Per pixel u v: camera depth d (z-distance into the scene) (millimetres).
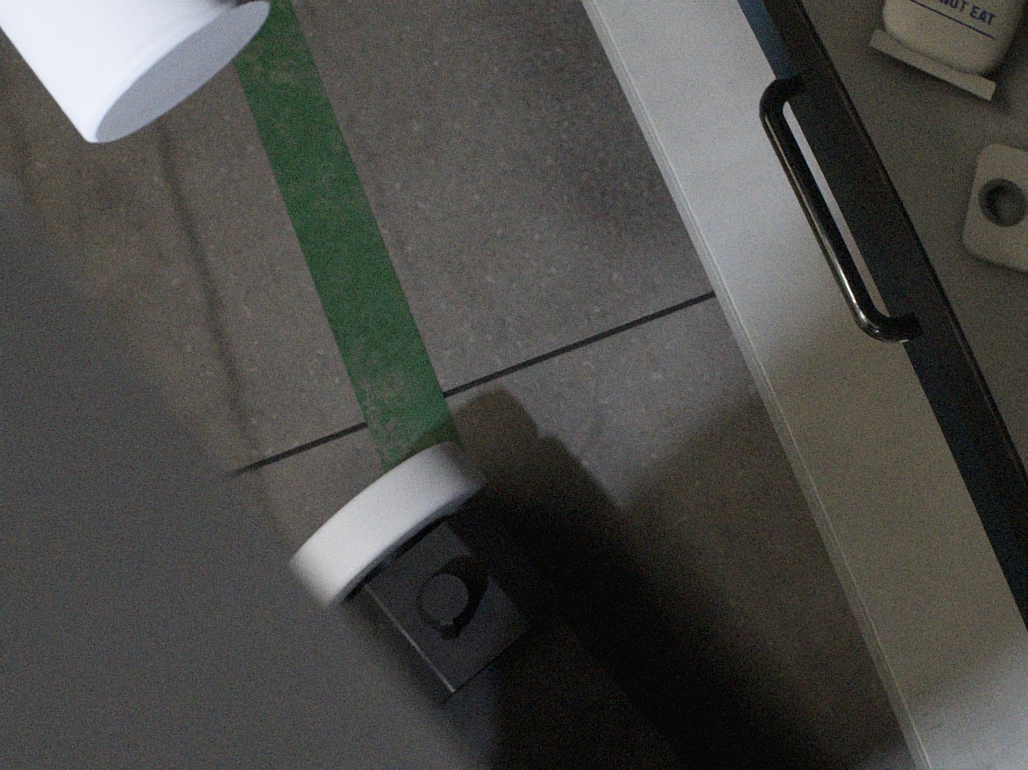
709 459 1459
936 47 566
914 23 567
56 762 63
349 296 1497
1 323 79
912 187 564
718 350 1486
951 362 564
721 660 1412
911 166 566
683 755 1206
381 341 1486
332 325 1489
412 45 1565
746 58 1301
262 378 1477
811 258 1256
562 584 1429
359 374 1478
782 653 1414
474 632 1206
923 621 1182
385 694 79
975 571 1192
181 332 1488
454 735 1207
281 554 82
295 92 1551
